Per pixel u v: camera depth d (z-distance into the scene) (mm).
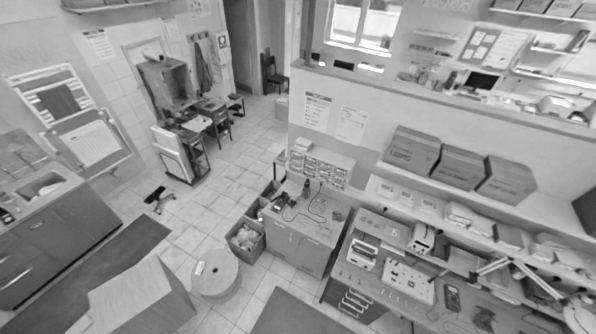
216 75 3889
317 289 2410
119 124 2823
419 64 4869
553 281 1550
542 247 1327
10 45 1847
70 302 2192
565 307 1171
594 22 3293
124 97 2789
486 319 1507
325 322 2195
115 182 3044
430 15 4298
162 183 3345
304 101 1660
